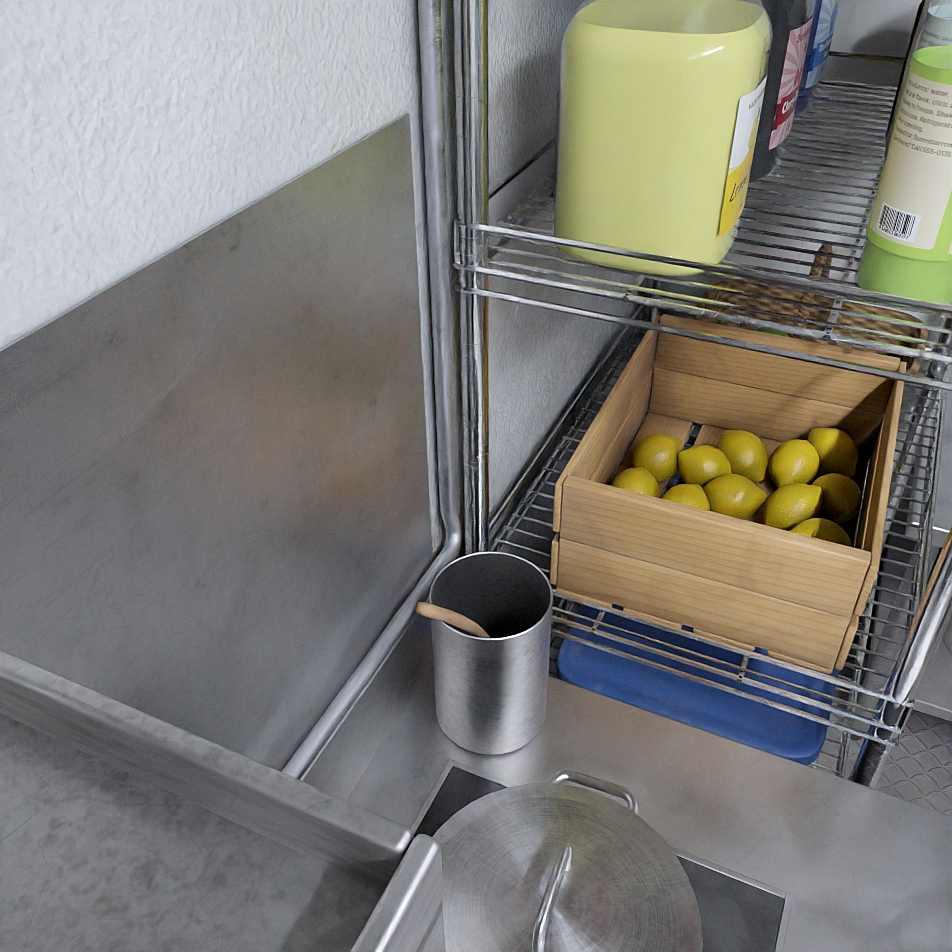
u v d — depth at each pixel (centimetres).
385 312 68.8
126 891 18.8
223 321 51.5
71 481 44.1
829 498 102.3
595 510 89.2
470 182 71.5
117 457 46.5
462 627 73.4
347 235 61.2
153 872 19.2
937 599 74.7
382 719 84.8
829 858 77.2
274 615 65.1
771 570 84.6
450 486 86.2
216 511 55.5
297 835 18.9
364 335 66.8
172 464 50.6
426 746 86.4
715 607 90.0
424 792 82.6
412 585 87.6
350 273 62.8
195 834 19.8
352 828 17.8
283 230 54.5
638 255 68.8
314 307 59.7
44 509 42.9
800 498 100.5
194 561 54.7
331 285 60.9
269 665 66.2
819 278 72.4
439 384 79.3
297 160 54.5
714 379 117.1
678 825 79.7
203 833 19.9
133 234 44.0
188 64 44.5
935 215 62.8
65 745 21.7
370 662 77.6
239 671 62.6
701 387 118.3
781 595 85.7
